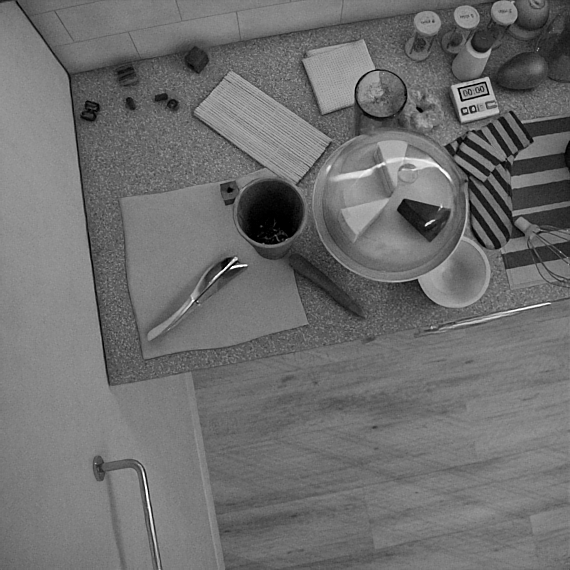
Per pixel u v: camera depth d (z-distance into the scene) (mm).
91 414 934
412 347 1947
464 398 1920
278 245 874
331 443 1902
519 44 1142
